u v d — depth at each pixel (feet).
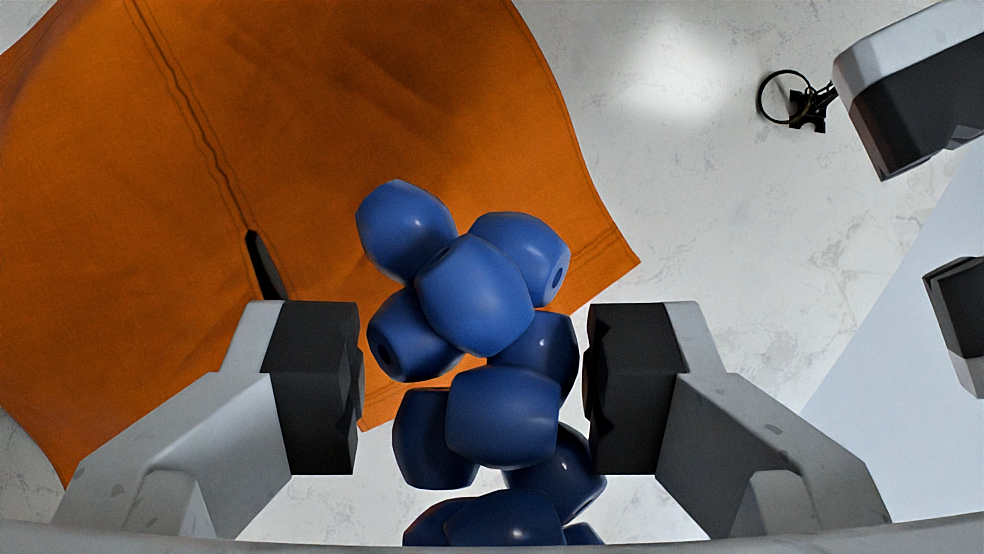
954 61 0.231
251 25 1.276
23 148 1.216
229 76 1.309
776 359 1.354
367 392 1.240
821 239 1.371
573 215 1.348
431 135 1.211
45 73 1.226
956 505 1.336
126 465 0.237
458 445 0.299
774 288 1.363
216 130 1.326
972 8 0.227
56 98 1.234
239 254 1.312
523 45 1.175
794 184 1.378
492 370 0.303
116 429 1.226
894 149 0.246
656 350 0.301
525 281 0.338
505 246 0.338
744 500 0.241
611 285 1.361
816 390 1.352
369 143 1.272
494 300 0.299
